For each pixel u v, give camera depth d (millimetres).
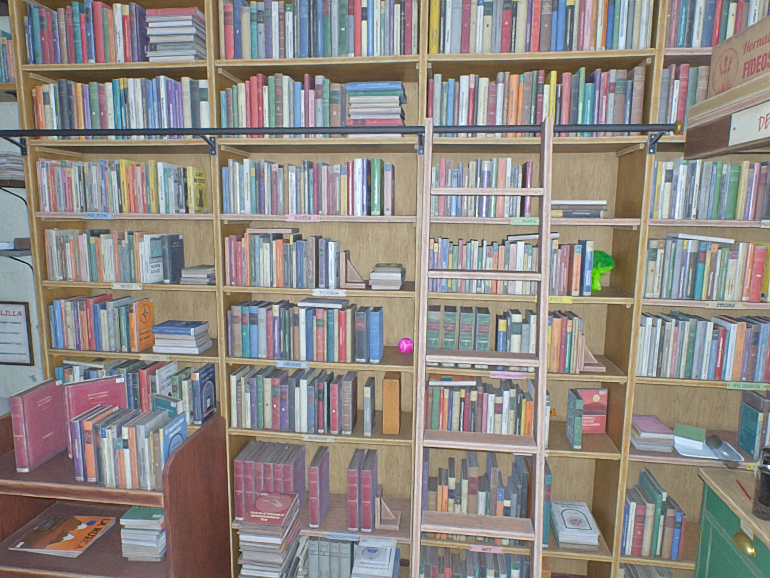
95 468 1745
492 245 1972
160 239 2176
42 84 2125
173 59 1981
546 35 1782
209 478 1933
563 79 1818
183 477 1738
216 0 1928
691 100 1757
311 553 2202
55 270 2153
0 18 2322
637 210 1856
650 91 1767
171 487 1662
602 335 2198
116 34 1978
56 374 2226
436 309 2038
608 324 2150
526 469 2062
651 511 1999
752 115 1332
